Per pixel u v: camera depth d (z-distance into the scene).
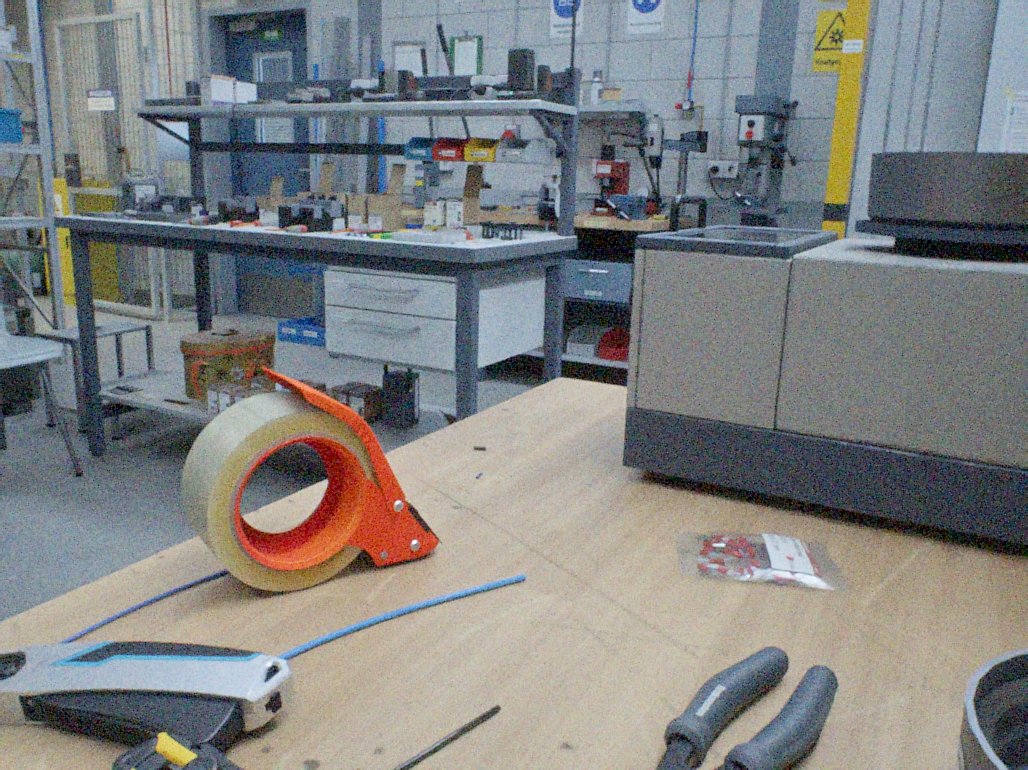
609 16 4.546
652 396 0.660
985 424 0.553
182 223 2.764
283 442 0.467
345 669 0.416
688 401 0.647
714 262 0.618
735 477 0.641
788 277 0.595
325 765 0.349
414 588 0.499
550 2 4.707
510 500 0.639
